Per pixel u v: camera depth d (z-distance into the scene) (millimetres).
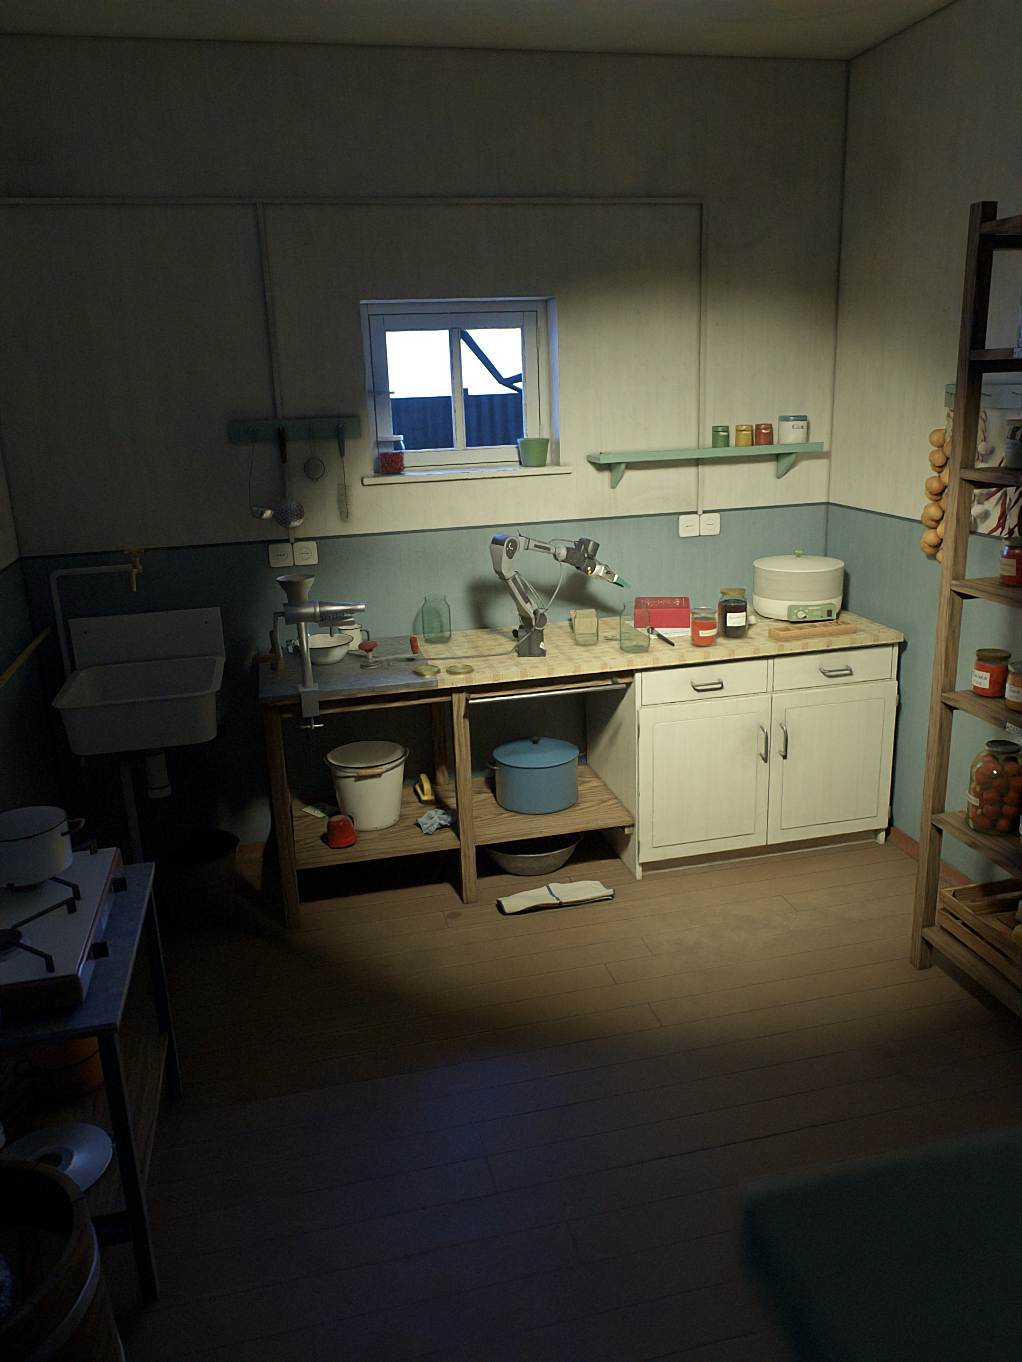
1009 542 2549
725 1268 2039
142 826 3779
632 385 3766
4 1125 2227
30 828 2263
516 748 3677
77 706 3082
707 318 3765
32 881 2120
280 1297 2012
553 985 3010
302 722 3815
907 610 3620
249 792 3839
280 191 3332
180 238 3301
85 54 3112
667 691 3447
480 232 3506
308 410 3530
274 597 3670
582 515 3853
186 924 3387
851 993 2917
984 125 3011
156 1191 2291
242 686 3728
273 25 3072
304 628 3132
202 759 3765
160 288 3326
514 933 3300
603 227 3595
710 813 3586
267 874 3763
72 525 3453
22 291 3239
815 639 3524
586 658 3395
